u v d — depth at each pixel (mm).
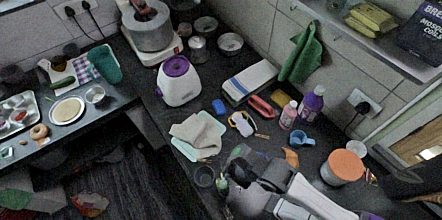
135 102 1305
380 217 825
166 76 1109
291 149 1079
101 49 1252
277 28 1137
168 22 1266
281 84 1282
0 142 1183
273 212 795
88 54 1215
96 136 1623
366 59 812
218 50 1448
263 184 572
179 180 1845
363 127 985
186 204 1746
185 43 1498
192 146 1111
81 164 1519
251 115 1188
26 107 1289
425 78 587
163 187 1822
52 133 1194
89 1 1352
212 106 1229
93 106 1272
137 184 1846
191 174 1042
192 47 1288
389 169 993
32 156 1156
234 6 1368
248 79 1208
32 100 1312
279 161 573
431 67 605
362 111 896
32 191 1433
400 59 625
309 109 1031
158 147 1884
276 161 576
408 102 765
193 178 1032
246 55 1412
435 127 739
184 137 1114
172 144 1125
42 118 1248
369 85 856
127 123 1666
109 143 1532
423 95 713
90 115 1241
